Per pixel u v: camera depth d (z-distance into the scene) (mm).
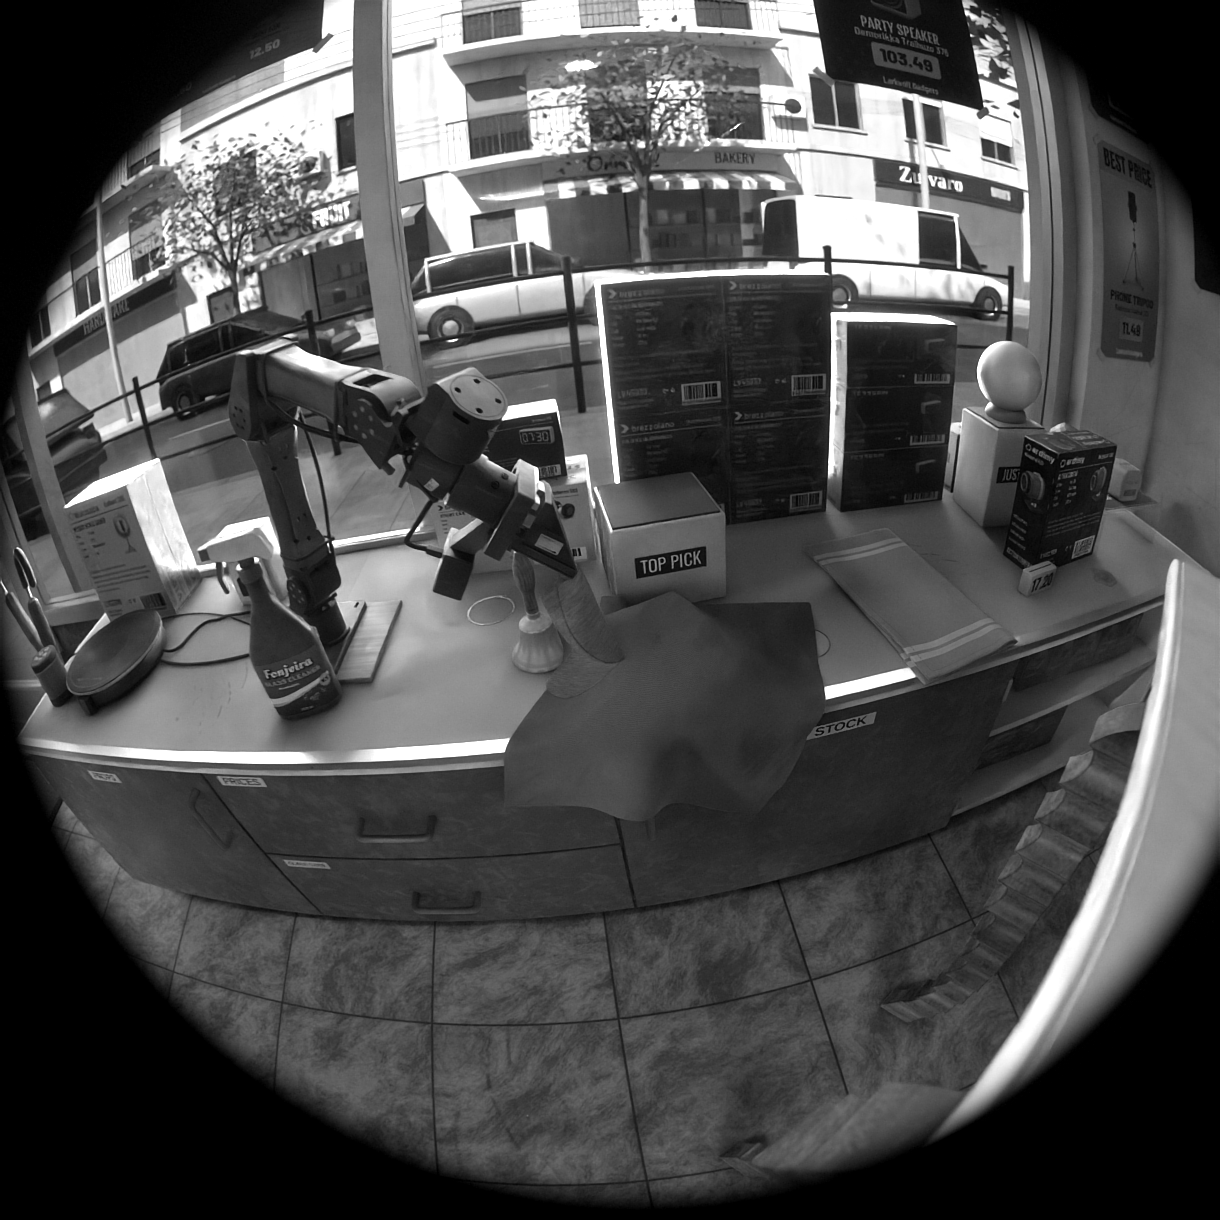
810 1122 221
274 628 623
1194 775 143
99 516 794
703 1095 611
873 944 822
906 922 846
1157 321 1050
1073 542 823
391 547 1096
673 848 797
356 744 643
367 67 680
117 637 780
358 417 513
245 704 702
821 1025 699
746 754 676
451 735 657
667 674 659
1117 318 1036
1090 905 125
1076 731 1035
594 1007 777
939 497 1084
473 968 841
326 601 782
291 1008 694
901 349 926
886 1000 700
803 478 1038
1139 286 993
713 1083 630
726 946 871
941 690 718
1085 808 363
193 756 601
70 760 588
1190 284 899
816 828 833
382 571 1016
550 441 918
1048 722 986
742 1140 523
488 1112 577
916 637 731
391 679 751
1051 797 411
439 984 804
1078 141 825
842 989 755
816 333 910
